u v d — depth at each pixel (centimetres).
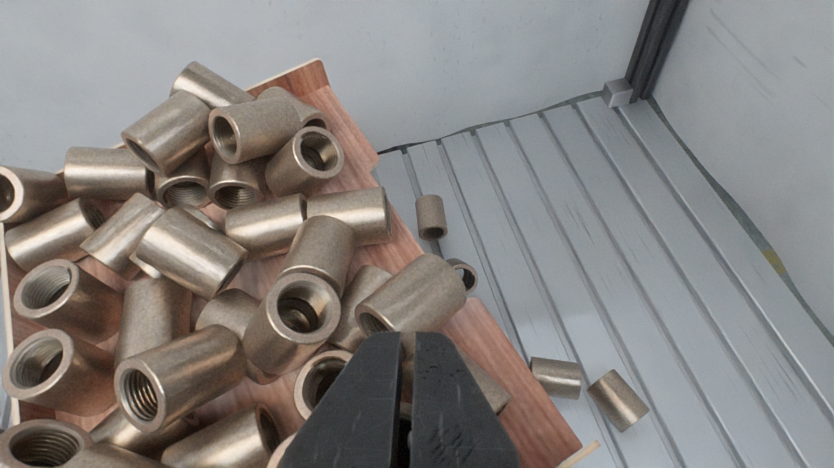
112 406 26.7
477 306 27.8
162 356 21.1
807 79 43.9
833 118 42.8
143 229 29.6
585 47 61.8
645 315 51.1
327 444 15.5
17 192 28.5
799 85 44.9
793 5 42.9
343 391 17.5
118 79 48.6
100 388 25.5
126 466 19.2
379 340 19.9
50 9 41.8
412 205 61.6
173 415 20.8
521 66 60.6
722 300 51.2
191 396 21.4
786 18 43.9
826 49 41.4
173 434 23.4
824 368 46.7
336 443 15.5
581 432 45.7
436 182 63.1
